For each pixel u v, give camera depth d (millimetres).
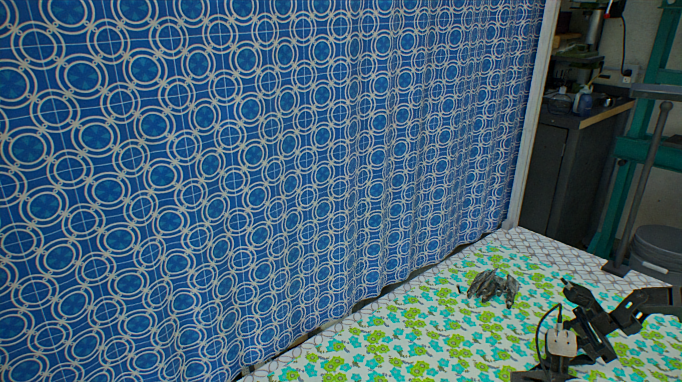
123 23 618
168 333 817
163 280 782
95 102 619
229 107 759
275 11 758
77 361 722
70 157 631
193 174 747
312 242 998
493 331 1093
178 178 734
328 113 907
